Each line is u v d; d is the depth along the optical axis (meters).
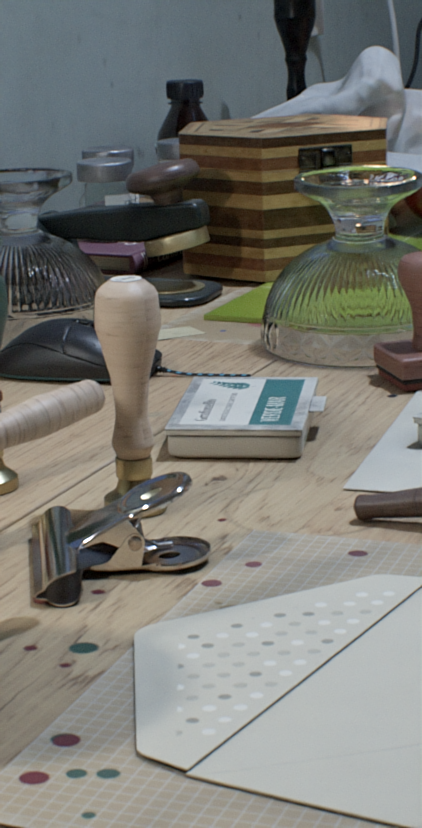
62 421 0.558
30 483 0.727
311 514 0.677
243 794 0.455
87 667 0.542
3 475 0.714
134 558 0.617
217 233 1.116
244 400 0.788
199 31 1.635
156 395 0.858
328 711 0.499
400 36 2.194
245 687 0.516
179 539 0.643
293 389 0.804
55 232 1.090
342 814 0.442
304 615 0.569
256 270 1.105
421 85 2.290
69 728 0.497
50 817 0.445
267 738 0.483
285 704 0.505
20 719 0.506
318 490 0.706
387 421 0.800
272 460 0.748
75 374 0.882
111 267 1.168
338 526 0.662
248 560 0.627
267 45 1.791
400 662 0.531
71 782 0.464
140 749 0.478
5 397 0.864
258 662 0.534
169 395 0.858
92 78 1.447
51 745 0.486
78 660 0.547
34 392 0.872
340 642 0.546
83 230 1.083
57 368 0.884
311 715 0.497
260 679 0.521
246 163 1.090
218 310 1.027
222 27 1.683
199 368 0.908
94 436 0.792
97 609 0.589
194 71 1.632
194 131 1.124
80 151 1.438
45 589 0.599
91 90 1.447
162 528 0.667
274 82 1.816
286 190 1.094
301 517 0.674
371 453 0.749
